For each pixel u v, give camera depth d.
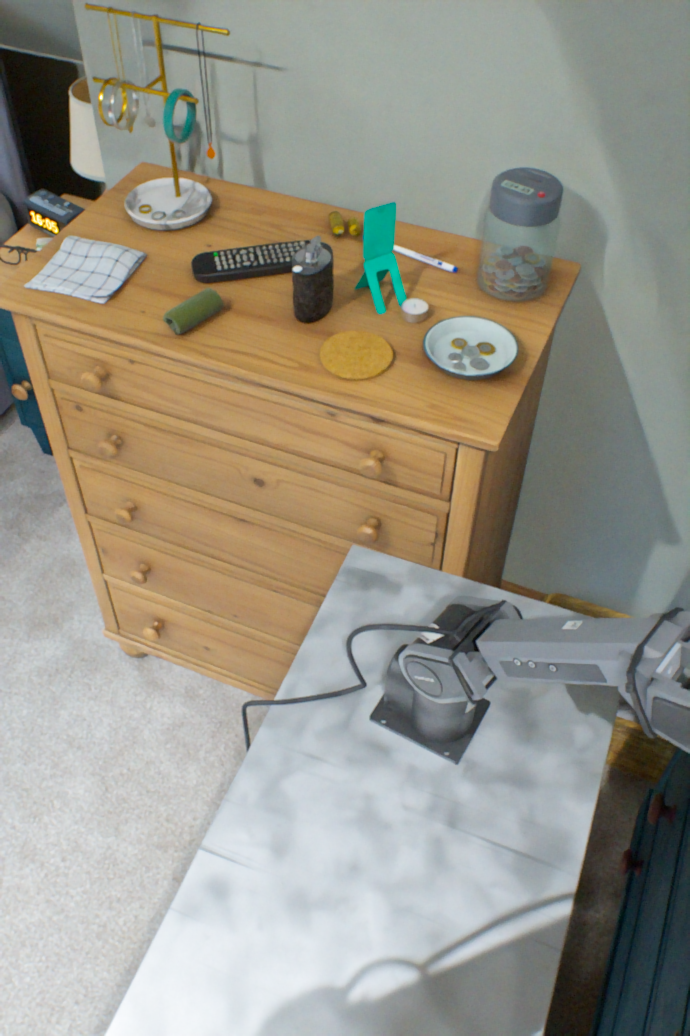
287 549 1.573
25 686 2.066
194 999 0.799
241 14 1.440
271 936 0.833
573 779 0.933
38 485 2.464
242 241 1.506
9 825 1.858
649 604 1.966
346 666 1.018
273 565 1.622
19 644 2.138
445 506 1.351
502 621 0.830
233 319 1.372
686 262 1.428
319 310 1.358
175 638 1.943
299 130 1.536
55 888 1.778
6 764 1.944
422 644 0.856
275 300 1.403
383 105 1.449
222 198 1.592
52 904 1.758
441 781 0.931
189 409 1.427
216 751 1.966
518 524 1.958
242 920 0.842
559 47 1.291
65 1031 1.618
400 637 1.043
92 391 1.436
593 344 1.591
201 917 0.844
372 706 0.986
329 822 0.903
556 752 0.952
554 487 1.847
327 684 1.003
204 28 1.349
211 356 1.316
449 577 1.099
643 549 1.866
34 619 2.184
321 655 1.027
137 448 1.547
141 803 1.890
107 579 1.890
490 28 1.310
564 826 0.901
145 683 2.073
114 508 1.698
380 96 1.441
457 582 1.094
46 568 2.283
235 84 1.525
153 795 1.901
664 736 0.685
